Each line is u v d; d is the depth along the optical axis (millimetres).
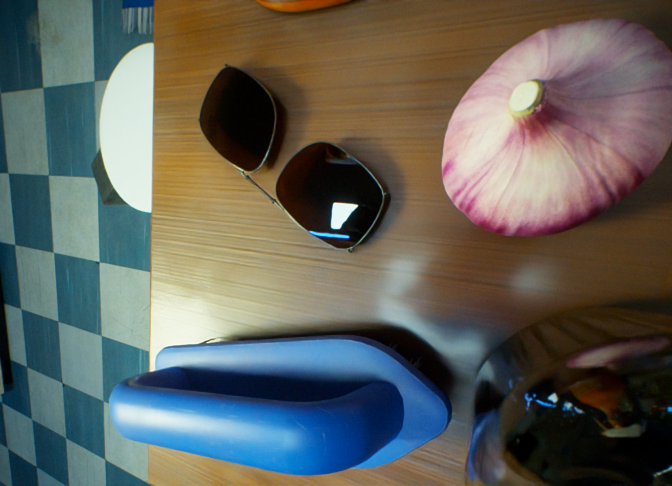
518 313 150
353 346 150
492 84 109
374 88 158
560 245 139
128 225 1273
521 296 149
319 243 184
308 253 188
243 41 181
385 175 163
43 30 1270
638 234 128
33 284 1630
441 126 149
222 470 252
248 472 241
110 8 1116
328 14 160
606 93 95
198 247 221
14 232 1615
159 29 202
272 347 169
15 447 2063
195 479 268
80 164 1323
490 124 109
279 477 229
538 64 100
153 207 232
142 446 1501
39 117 1376
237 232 206
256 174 193
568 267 140
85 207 1359
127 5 1079
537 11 129
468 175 120
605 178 104
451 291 160
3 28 1367
